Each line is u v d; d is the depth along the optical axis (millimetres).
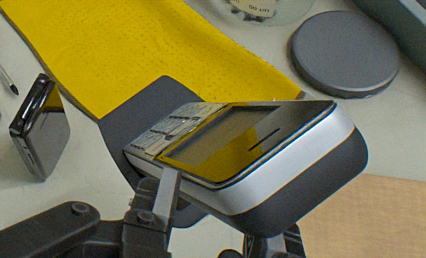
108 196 489
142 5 596
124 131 331
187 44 556
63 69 570
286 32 553
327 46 519
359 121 487
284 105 197
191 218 301
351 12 536
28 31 609
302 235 434
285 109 192
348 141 165
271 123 187
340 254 424
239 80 523
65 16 610
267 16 547
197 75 538
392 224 428
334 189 164
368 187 445
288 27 556
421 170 454
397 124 480
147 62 557
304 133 165
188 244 453
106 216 479
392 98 494
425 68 496
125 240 150
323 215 439
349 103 498
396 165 460
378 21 533
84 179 502
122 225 163
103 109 536
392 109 488
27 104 440
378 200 439
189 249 451
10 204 501
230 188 164
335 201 443
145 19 587
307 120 168
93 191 494
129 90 542
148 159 257
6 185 512
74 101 545
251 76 517
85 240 155
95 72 560
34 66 584
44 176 494
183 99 332
